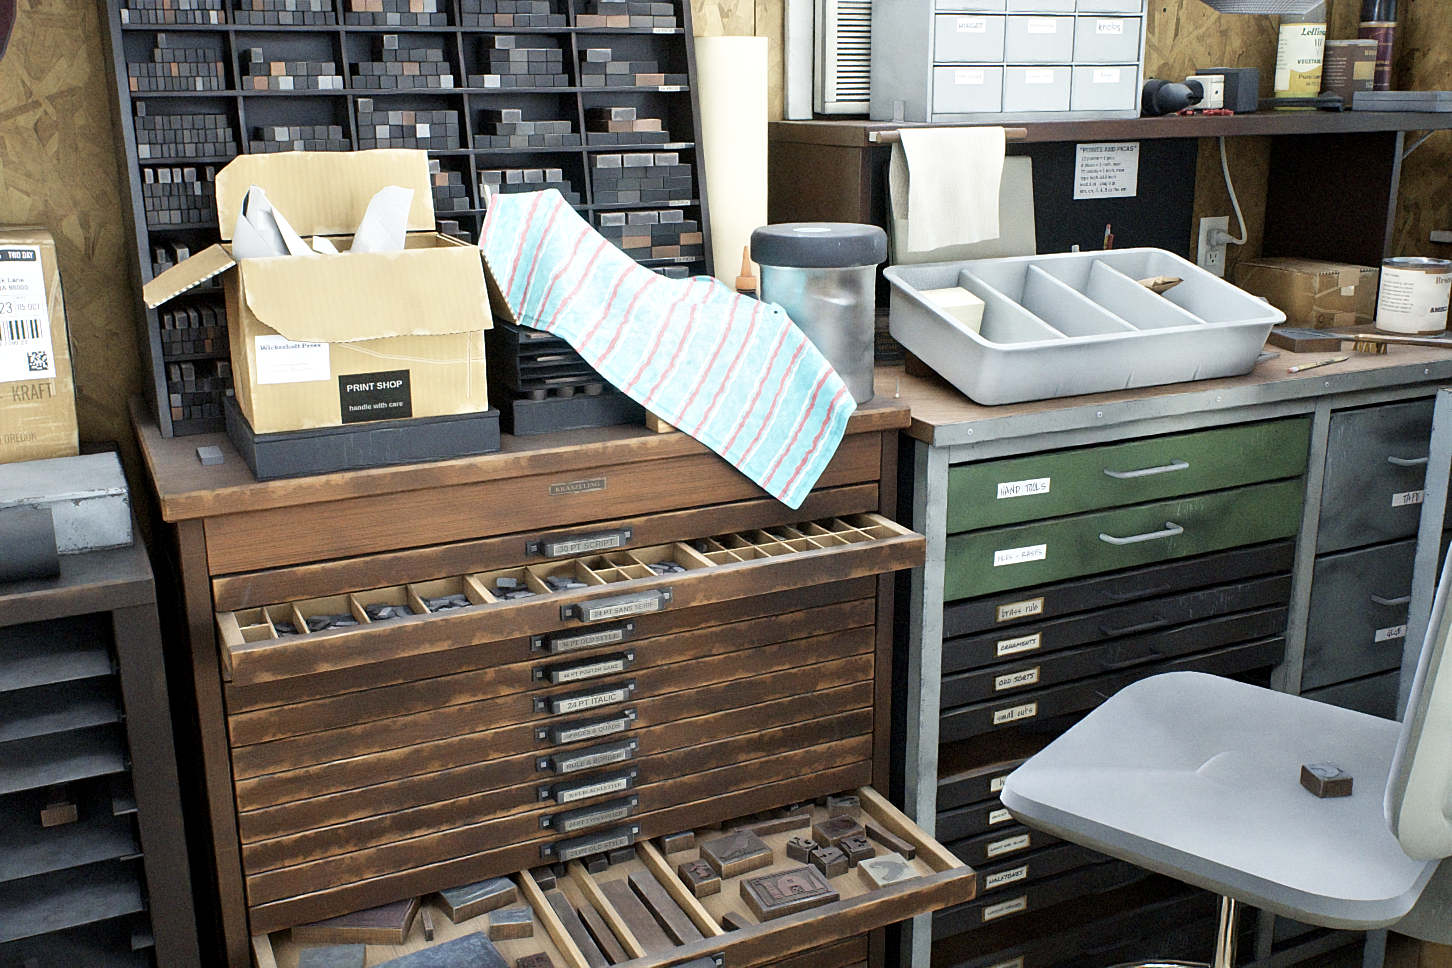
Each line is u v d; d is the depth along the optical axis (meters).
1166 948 2.249
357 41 1.789
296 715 1.559
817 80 2.205
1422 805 1.308
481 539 1.610
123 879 1.498
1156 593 2.052
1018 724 1.997
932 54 2.035
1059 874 2.120
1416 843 1.331
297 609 1.523
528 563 1.636
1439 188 2.728
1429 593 1.972
